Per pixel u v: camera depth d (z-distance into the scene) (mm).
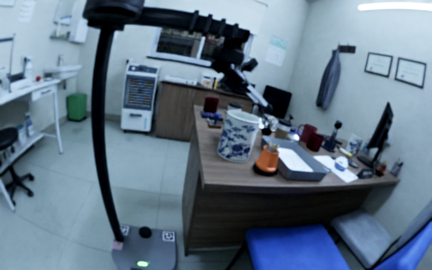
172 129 2089
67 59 1369
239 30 367
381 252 550
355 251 611
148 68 1762
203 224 739
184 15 315
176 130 2108
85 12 174
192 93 1958
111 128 1986
